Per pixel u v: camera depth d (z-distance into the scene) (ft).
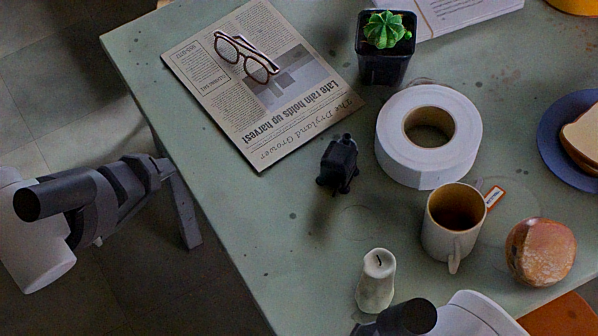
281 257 4.466
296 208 4.566
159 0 6.430
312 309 4.338
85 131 7.840
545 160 4.454
